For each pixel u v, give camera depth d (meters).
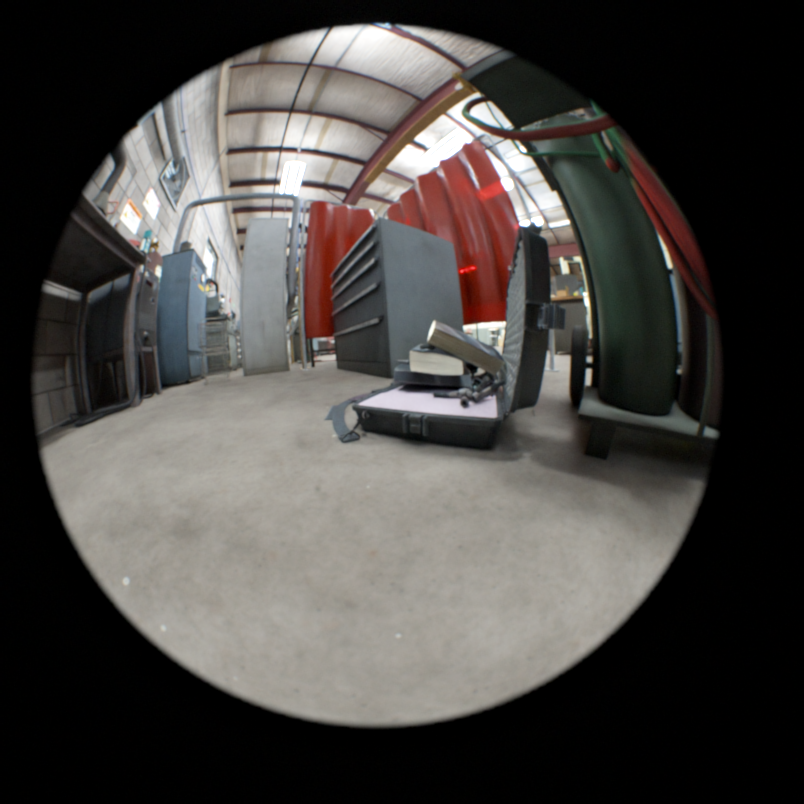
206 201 1.153
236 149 1.610
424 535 0.128
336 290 1.555
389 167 3.433
